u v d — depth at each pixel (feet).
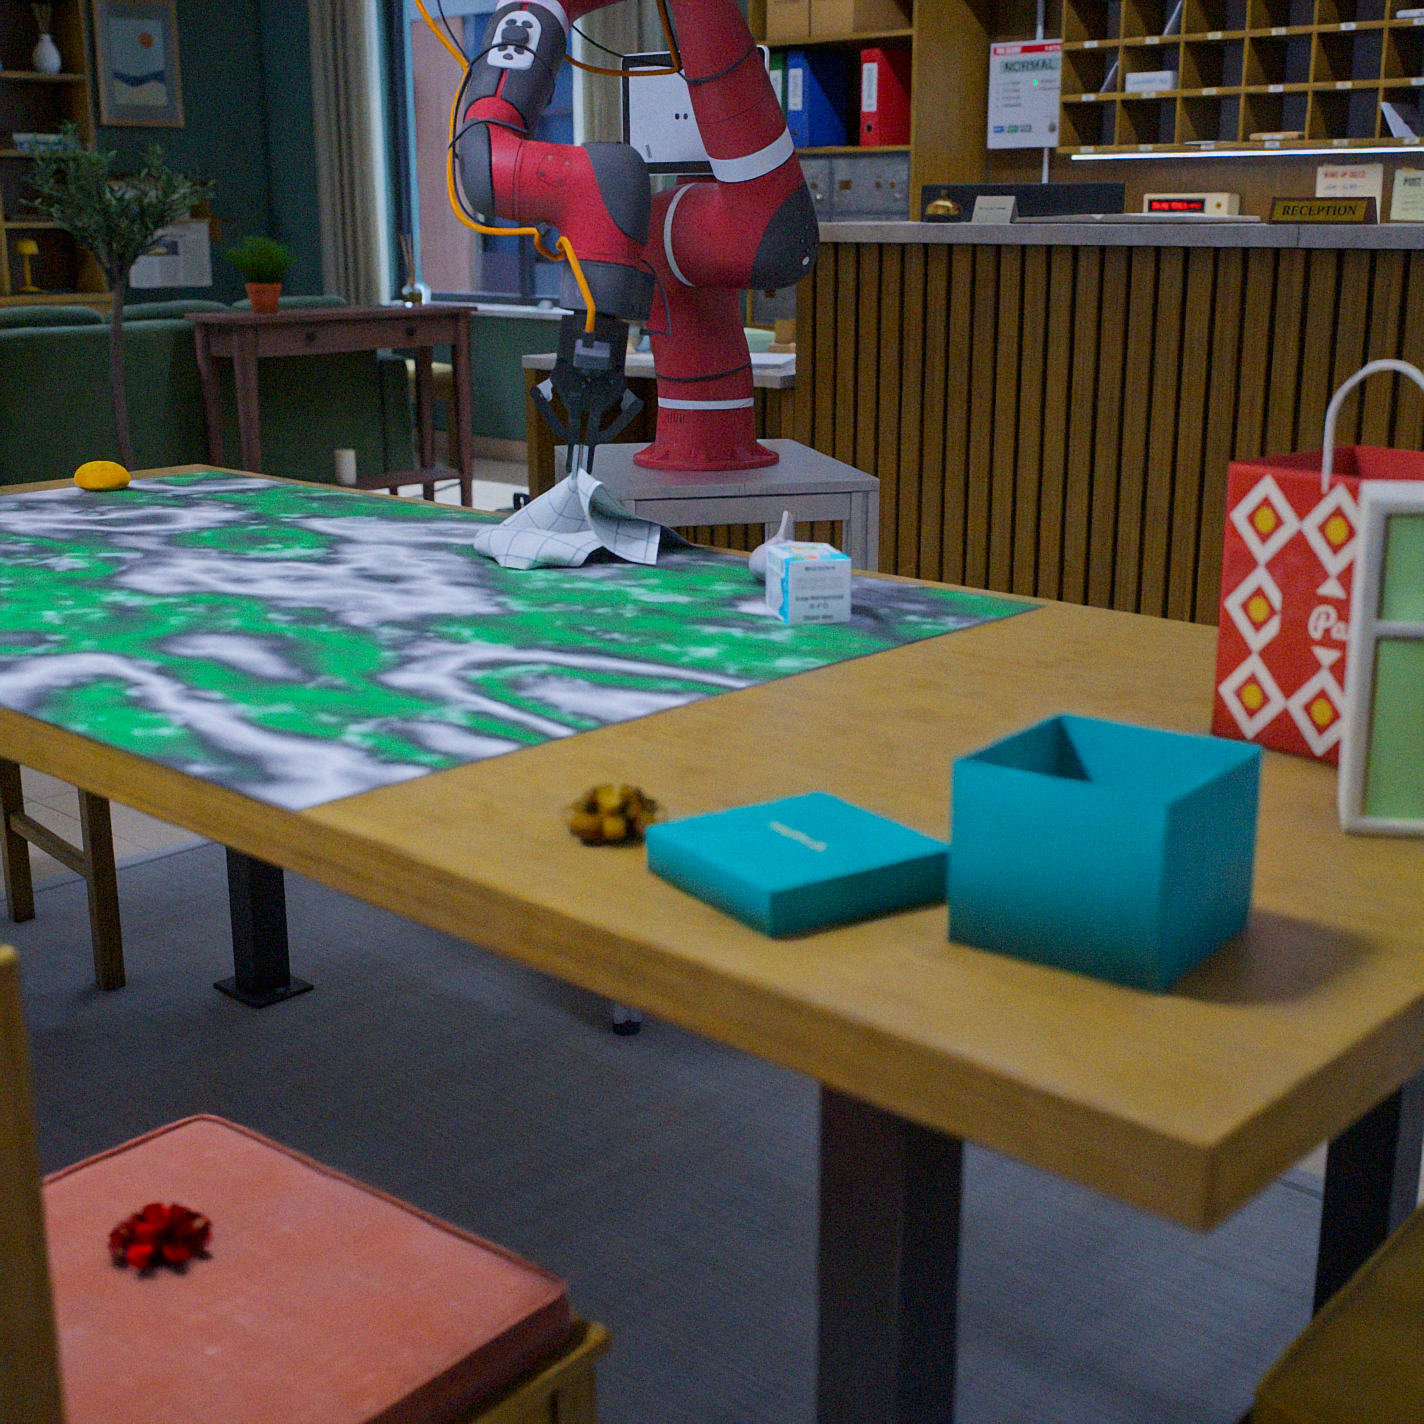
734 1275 6.741
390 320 21.223
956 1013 2.962
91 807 8.968
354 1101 8.063
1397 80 17.466
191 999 9.117
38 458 19.532
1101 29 20.209
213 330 20.236
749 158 7.605
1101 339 12.423
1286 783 4.134
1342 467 4.633
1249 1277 6.720
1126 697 4.861
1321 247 11.133
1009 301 12.851
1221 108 19.578
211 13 30.050
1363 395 11.323
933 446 13.524
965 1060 2.823
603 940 3.349
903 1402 3.460
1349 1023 2.921
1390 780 3.761
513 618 5.811
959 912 3.220
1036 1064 2.785
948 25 20.754
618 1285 6.684
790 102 21.964
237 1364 3.564
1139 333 12.221
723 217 7.892
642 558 6.698
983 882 3.177
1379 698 3.722
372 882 3.814
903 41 21.318
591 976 3.392
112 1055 8.513
